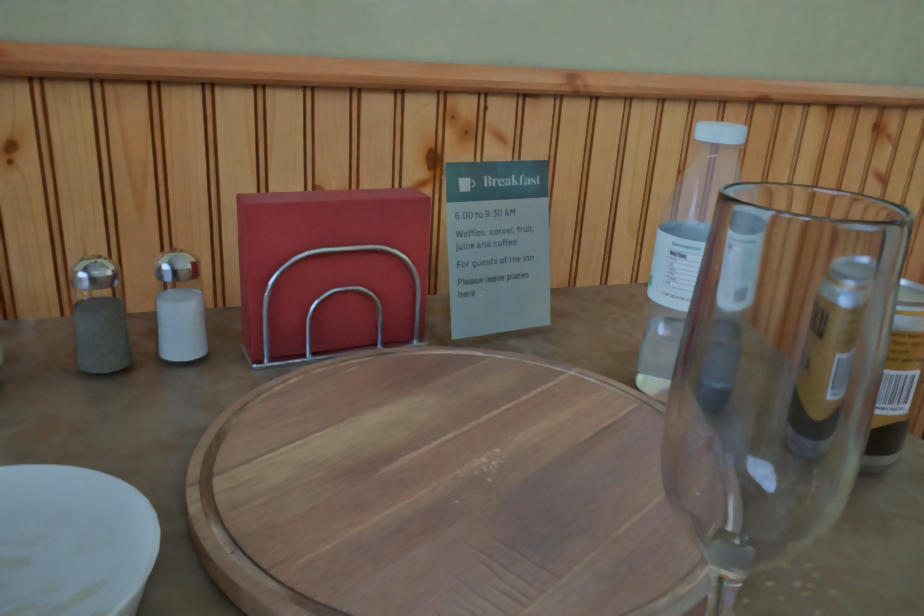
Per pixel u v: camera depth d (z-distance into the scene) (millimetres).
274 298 568
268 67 666
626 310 754
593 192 863
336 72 690
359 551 360
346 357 567
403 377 541
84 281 517
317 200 559
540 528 386
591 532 386
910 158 1048
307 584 337
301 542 364
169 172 679
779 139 944
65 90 625
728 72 878
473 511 396
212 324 651
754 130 923
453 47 740
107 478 349
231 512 382
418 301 618
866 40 942
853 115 981
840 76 946
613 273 916
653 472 443
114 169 661
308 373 542
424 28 722
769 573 389
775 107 923
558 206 852
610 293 801
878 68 966
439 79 730
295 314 581
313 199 562
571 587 346
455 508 397
